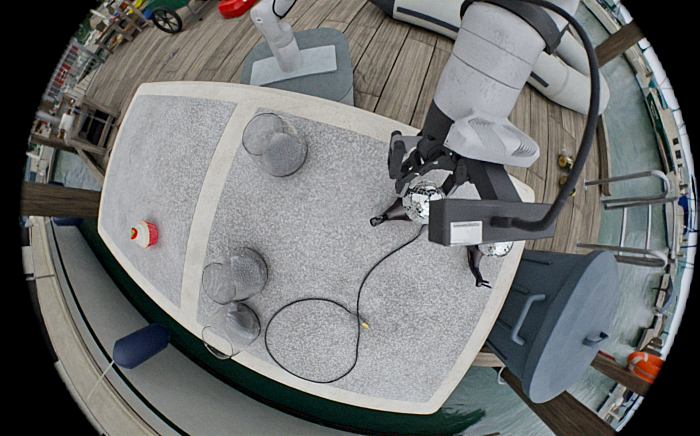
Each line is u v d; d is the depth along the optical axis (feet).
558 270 1.185
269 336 1.166
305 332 1.167
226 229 1.180
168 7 2.006
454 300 1.171
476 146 0.408
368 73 3.180
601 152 3.017
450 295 1.172
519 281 1.545
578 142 3.172
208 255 1.176
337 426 4.201
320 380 1.159
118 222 1.179
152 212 1.182
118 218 1.180
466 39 0.345
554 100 2.883
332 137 1.191
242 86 1.213
